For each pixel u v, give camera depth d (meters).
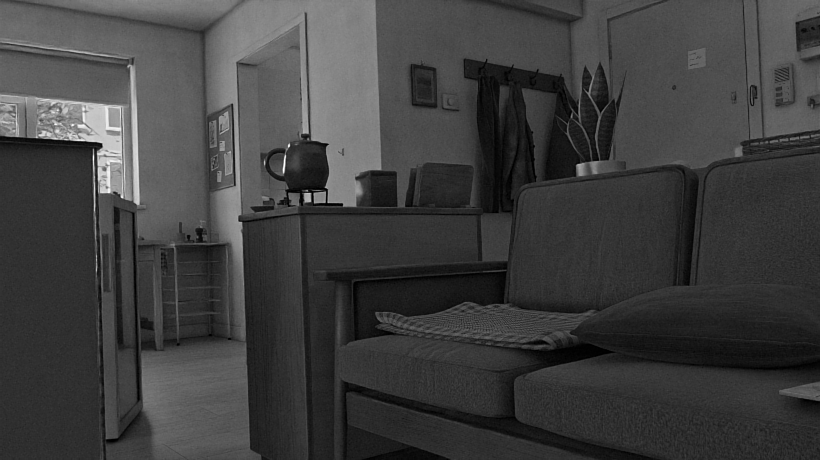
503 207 4.067
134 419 2.650
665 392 0.936
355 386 1.777
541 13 4.375
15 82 4.798
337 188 3.936
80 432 1.432
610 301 1.616
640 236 1.577
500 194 4.107
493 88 3.984
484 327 1.458
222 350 4.562
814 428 0.769
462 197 2.056
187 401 2.954
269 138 5.528
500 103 4.137
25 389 1.373
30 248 1.389
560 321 1.518
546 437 1.168
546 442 1.151
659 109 4.050
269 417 1.855
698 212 1.517
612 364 1.095
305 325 1.695
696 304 1.049
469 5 4.011
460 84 3.944
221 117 5.262
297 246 1.708
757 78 3.573
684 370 0.999
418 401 1.471
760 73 3.570
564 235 1.770
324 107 4.037
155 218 5.270
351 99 3.799
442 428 1.346
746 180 1.418
